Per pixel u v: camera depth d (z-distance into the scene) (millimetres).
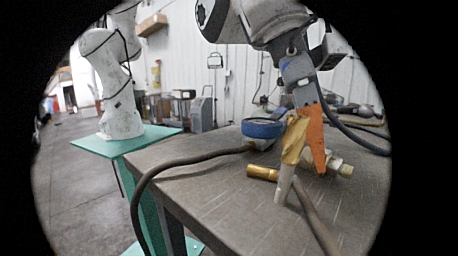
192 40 3238
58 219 1231
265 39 185
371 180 200
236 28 239
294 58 157
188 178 216
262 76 2466
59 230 1122
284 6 132
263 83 2495
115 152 467
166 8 3448
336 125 314
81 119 6126
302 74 147
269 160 264
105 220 1271
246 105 2854
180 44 3534
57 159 2435
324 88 1861
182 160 216
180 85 4015
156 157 280
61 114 8739
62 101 9968
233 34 249
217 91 3224
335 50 139
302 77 149
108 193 1618
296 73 150
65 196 1539
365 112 706
